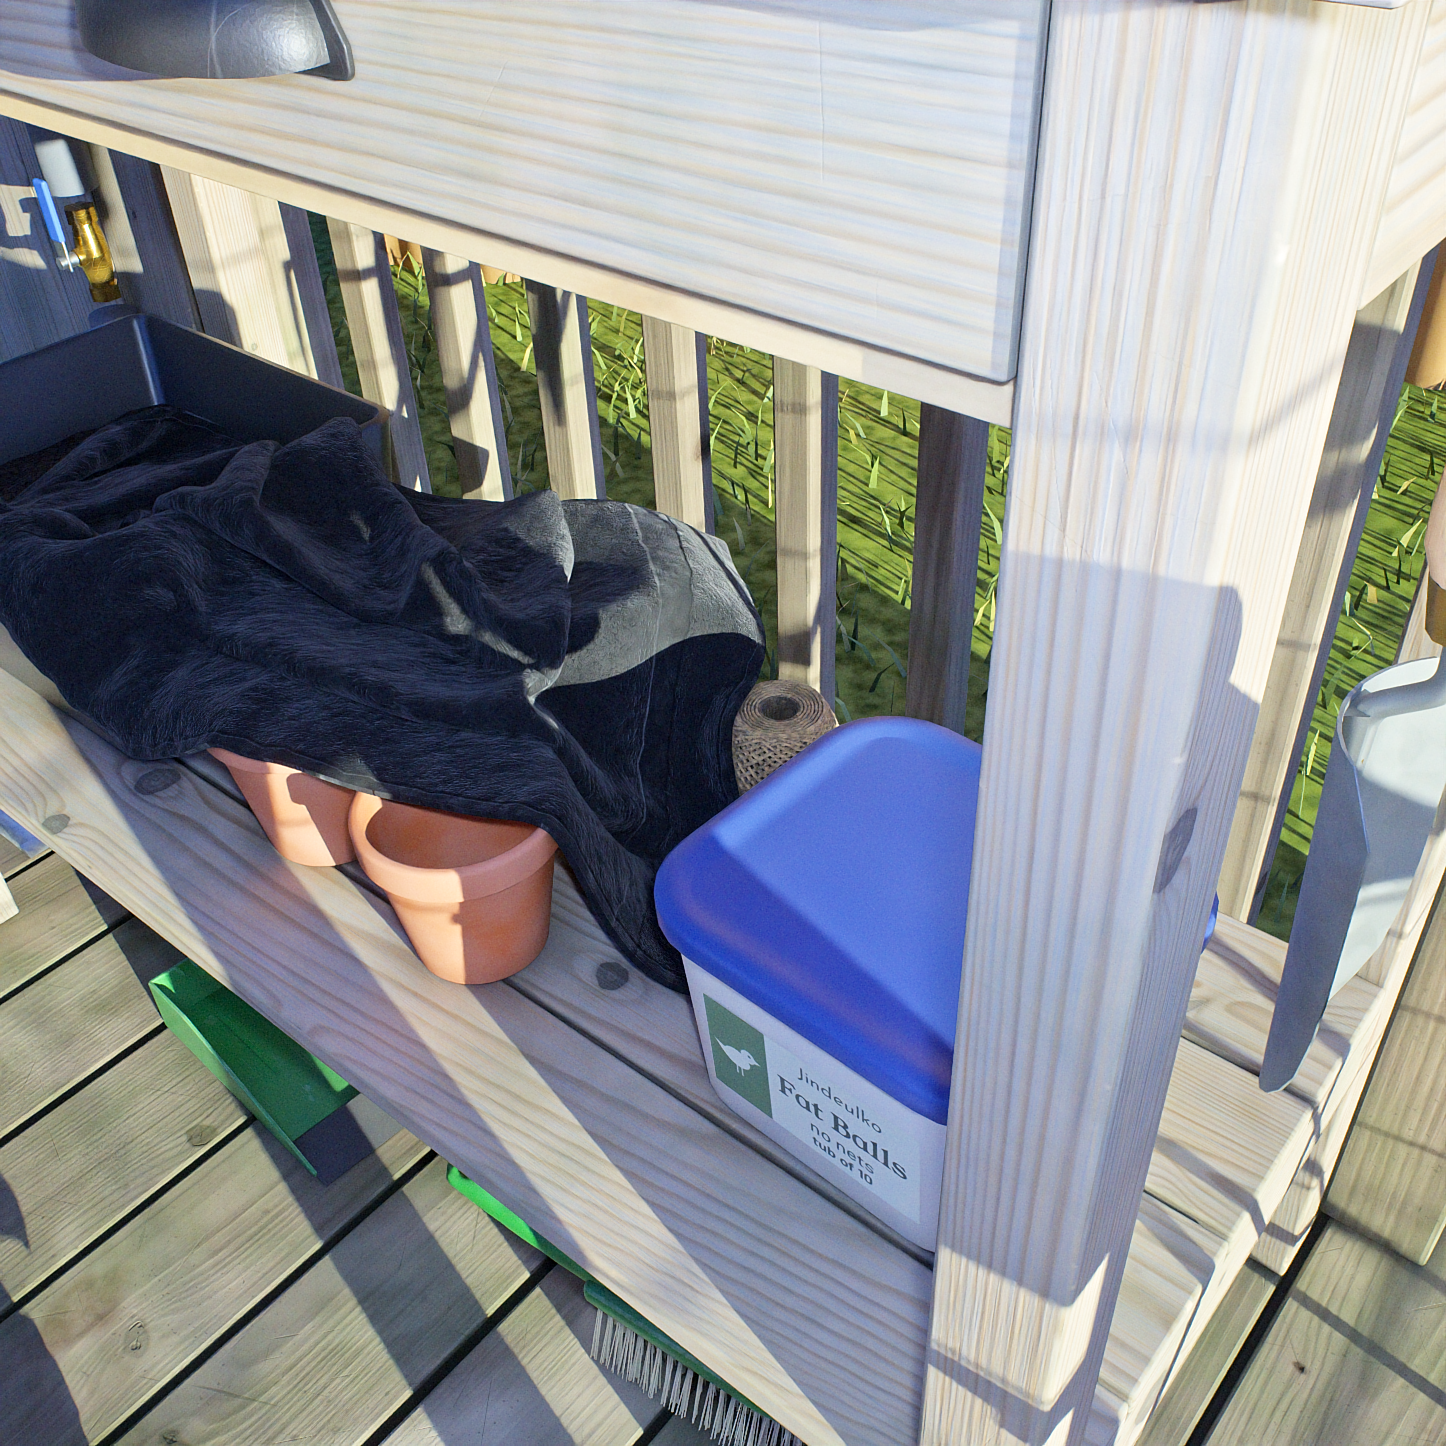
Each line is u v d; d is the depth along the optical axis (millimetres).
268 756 761
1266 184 220
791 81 267
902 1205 632
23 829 1304
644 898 796
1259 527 267
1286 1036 427
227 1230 987
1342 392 699
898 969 609
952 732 725
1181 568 264
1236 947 781
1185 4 214
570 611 813
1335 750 379
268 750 763
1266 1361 889
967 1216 422
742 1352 615
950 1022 586
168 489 937
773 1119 677
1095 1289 432
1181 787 293
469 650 838
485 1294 943
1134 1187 418
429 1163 1022
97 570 819
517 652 810
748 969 609
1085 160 236
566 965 789
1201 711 284
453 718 770
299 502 895
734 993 633
